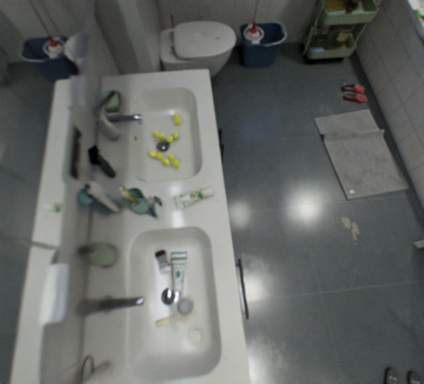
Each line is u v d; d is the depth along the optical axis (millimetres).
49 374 377
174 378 711
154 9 1751
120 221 866
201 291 890
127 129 1003
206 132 1001
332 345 1486
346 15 1855
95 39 1091
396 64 1912
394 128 1993
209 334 835
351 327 1521
